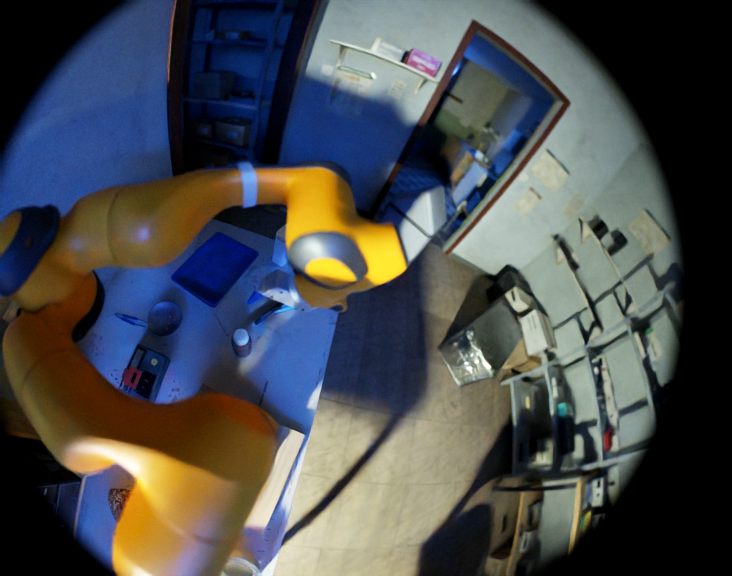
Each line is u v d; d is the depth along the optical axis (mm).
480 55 2014
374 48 970
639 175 619
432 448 1231
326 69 1276
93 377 137
